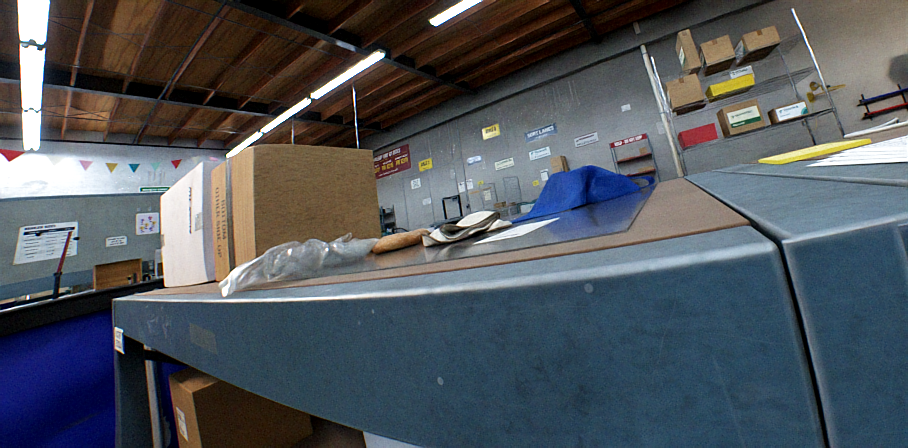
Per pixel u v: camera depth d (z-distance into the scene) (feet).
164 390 2.552
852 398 0.276
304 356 0.662
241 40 13.495
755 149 17.894
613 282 0.397
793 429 0.301
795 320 0.316
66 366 2.026
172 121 18.139
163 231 2.624
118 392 1.953
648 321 0.376
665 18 20.666
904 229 0.283
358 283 0.738
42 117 12.807
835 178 0.641
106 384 2.190
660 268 0.377
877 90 15.623
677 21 19.733
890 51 15.466
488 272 0.553
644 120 20.638
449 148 27.053
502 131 24.994
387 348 0.548
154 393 2.460
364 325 0.579
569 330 0.414
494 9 16.978
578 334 0.409
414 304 0.529
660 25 20.146
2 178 12.239
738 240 0.379
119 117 15.393
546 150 23.257
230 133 22.794
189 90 15.682
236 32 12.881
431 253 1.040
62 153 14.102
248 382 0.790
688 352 0.354
